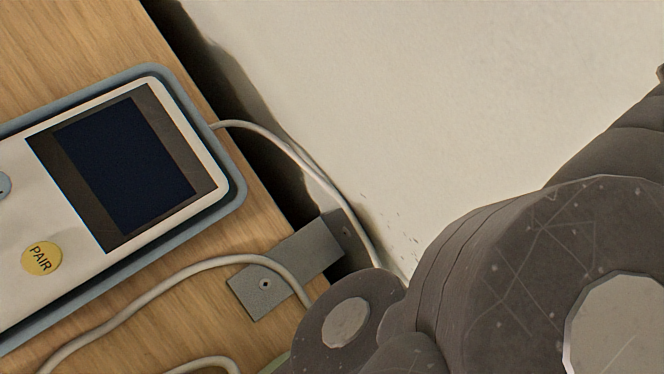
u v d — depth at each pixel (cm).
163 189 29.8
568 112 16.9
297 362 8.8
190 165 30.7
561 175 5.3
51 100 31.1
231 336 32.6
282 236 35.3
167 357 30.9
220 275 33.1
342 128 28.6
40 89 31.0
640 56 14.2
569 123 17.1
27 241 26.7
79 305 28.2
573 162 5.4
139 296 31.0
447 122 21.7
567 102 16.8
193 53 39.5
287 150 33.4
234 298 33.2
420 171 25.1
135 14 34.1
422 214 27.1
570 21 15.2
